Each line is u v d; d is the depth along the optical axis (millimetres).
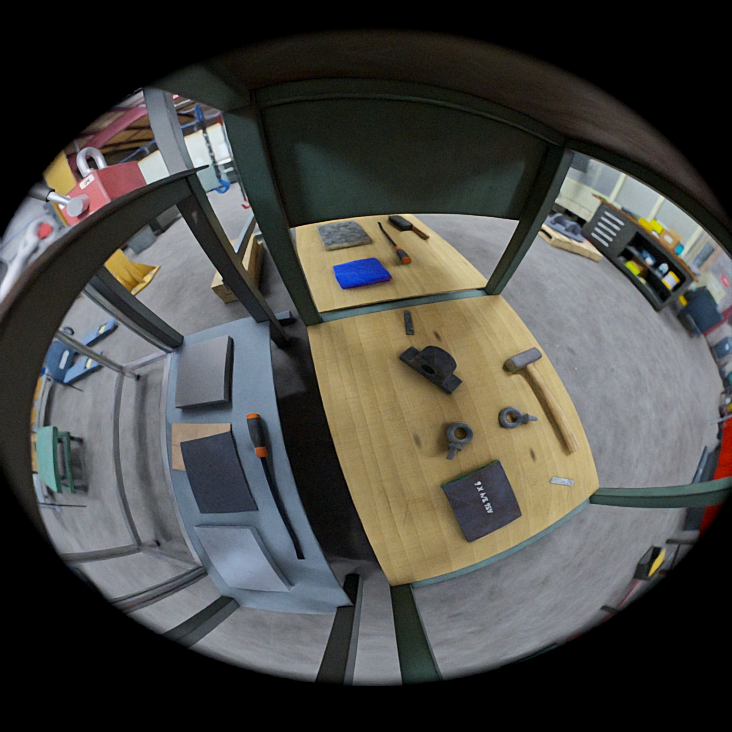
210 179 3669
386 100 117
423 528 347
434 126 176
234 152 145
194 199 229
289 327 890
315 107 118
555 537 379
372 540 334
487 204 375
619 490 239
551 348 824
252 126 111
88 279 72
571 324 905
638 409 611
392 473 424
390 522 360
